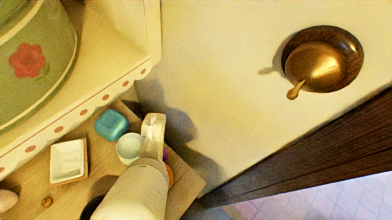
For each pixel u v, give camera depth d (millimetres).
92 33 257
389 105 200
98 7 261
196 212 1342
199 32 334
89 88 216
